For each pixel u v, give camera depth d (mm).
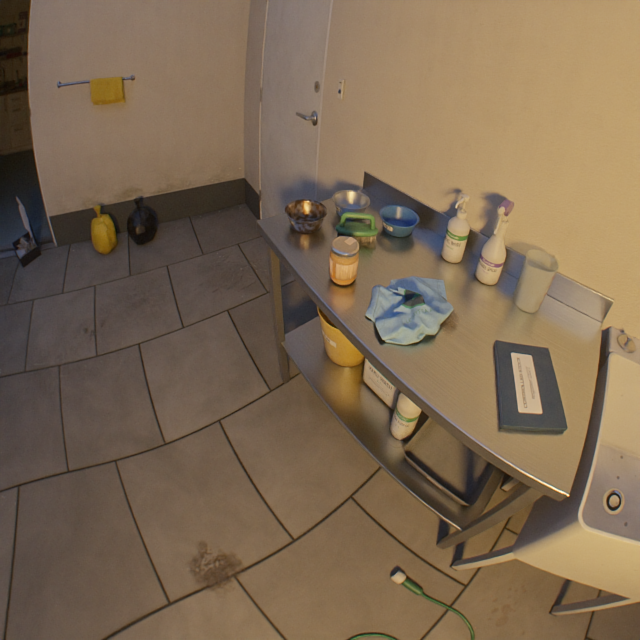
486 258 789
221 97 2156
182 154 1992
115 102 1431
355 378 977
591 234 684
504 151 850
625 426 478
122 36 1375
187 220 2085
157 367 922
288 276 1839
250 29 2129
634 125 583
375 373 897
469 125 923
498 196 878
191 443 689
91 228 1293
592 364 519
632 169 596
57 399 378
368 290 715
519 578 341
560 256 751
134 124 1613
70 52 1058
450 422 410
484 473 650
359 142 1303
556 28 694
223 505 514
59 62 997
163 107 1777
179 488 481
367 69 1218
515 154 826
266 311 1512
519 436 377
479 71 876
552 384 468
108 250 1373
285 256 771
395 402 850
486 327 642
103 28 1235
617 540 124
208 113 2098
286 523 544
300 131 1687
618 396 514
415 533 590
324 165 1521
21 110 1655
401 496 737
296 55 1643
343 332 601
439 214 1030
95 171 1402
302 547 469
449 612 253
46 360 472
